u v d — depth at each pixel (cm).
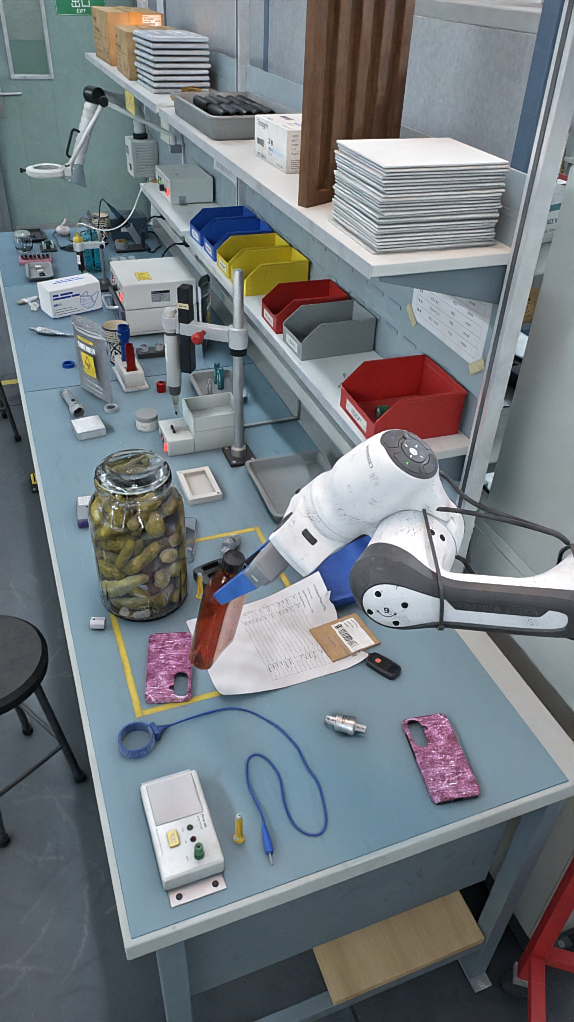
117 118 483.0
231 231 204.9
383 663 131.0
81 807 191.6
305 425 200.0
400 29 119.8
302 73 187.5
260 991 159.2
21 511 290.9
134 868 101.1
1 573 261.7
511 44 115.0
